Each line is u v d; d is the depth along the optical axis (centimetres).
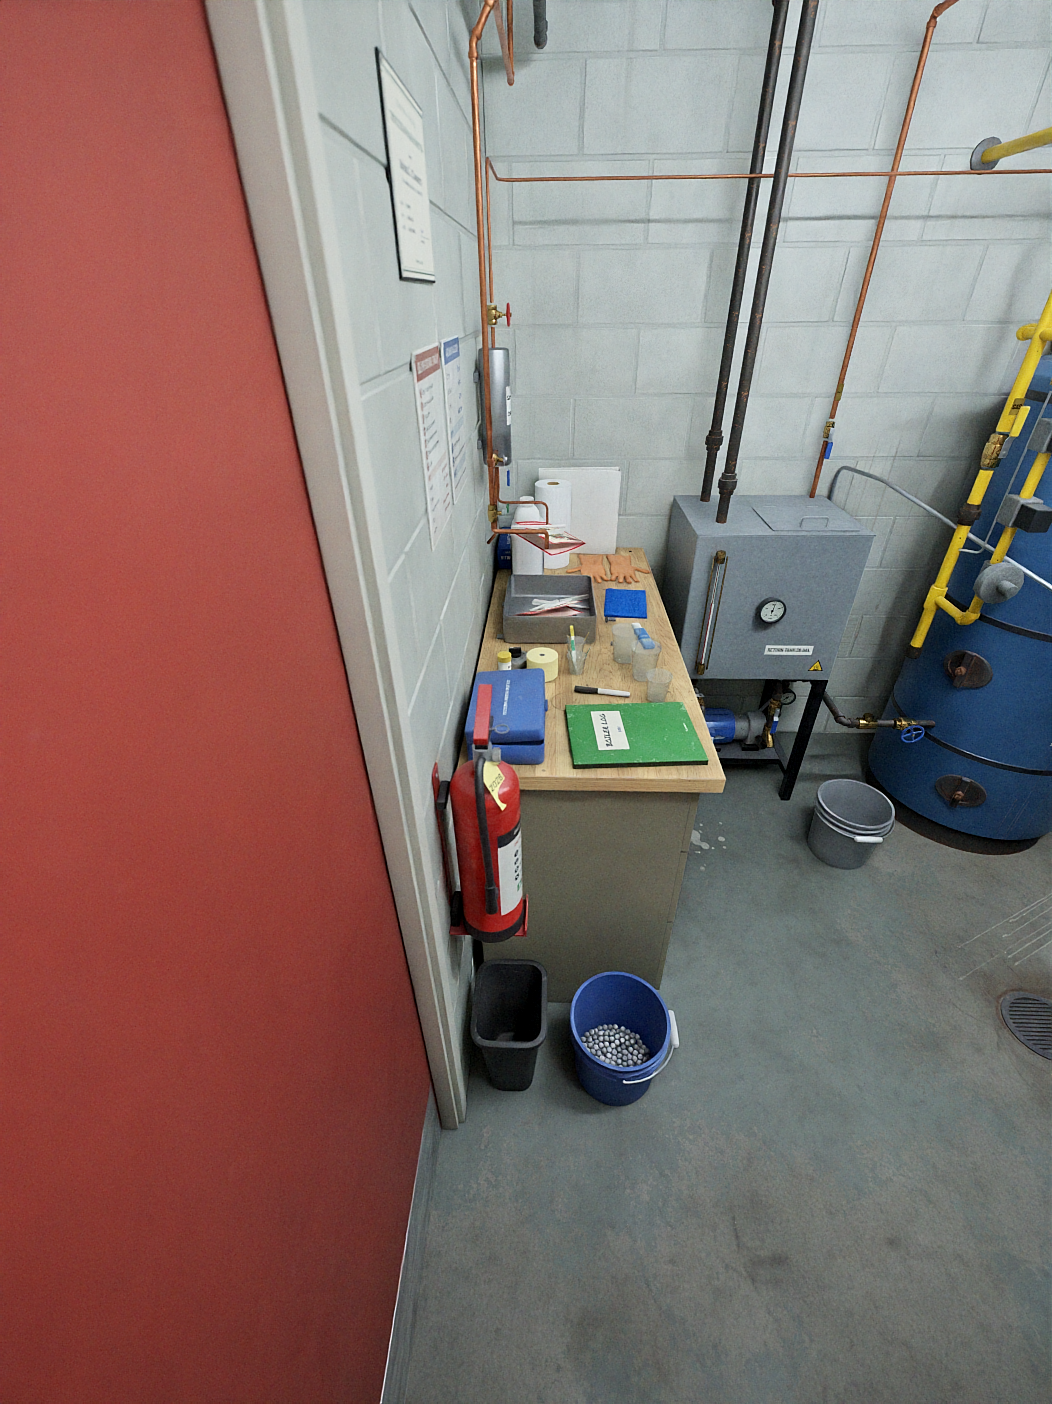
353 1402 80.6
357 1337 82.0
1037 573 170.0
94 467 32.9
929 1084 156.1
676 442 212.3
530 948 160.3
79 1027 32.3
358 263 61.1
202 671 43.4
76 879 32.0
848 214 175.7
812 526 187.2
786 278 184.8
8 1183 28.1
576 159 171.1
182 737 41.2
